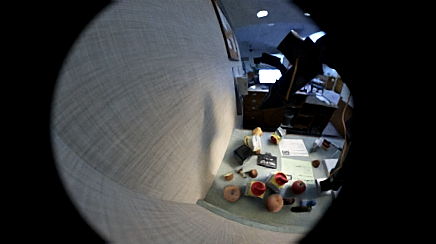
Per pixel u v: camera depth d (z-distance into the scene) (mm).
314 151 221
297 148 318
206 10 177
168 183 140
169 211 89
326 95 1336
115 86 60
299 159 268
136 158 90
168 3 62
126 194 57
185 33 130
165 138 135
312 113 814
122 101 71
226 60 423
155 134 118
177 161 162
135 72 77
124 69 64
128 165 79
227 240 52
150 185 105
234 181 350
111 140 62
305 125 1033
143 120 99
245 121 1746
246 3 331
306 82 85
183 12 101
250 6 370
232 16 656
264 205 204
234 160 449
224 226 106
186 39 138
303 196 133
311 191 121
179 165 168
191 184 214
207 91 246
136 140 91
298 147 318
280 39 1901
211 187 359
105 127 56
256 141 412
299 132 1105
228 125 517
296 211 98
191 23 135
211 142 306
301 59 68
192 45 159
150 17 57
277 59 104
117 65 55
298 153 294
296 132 1145
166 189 135
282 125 1327
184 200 187
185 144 182
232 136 606
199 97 212
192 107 192
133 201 56
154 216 55
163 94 123
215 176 405
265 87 1195
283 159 323
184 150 180
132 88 79
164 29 87
